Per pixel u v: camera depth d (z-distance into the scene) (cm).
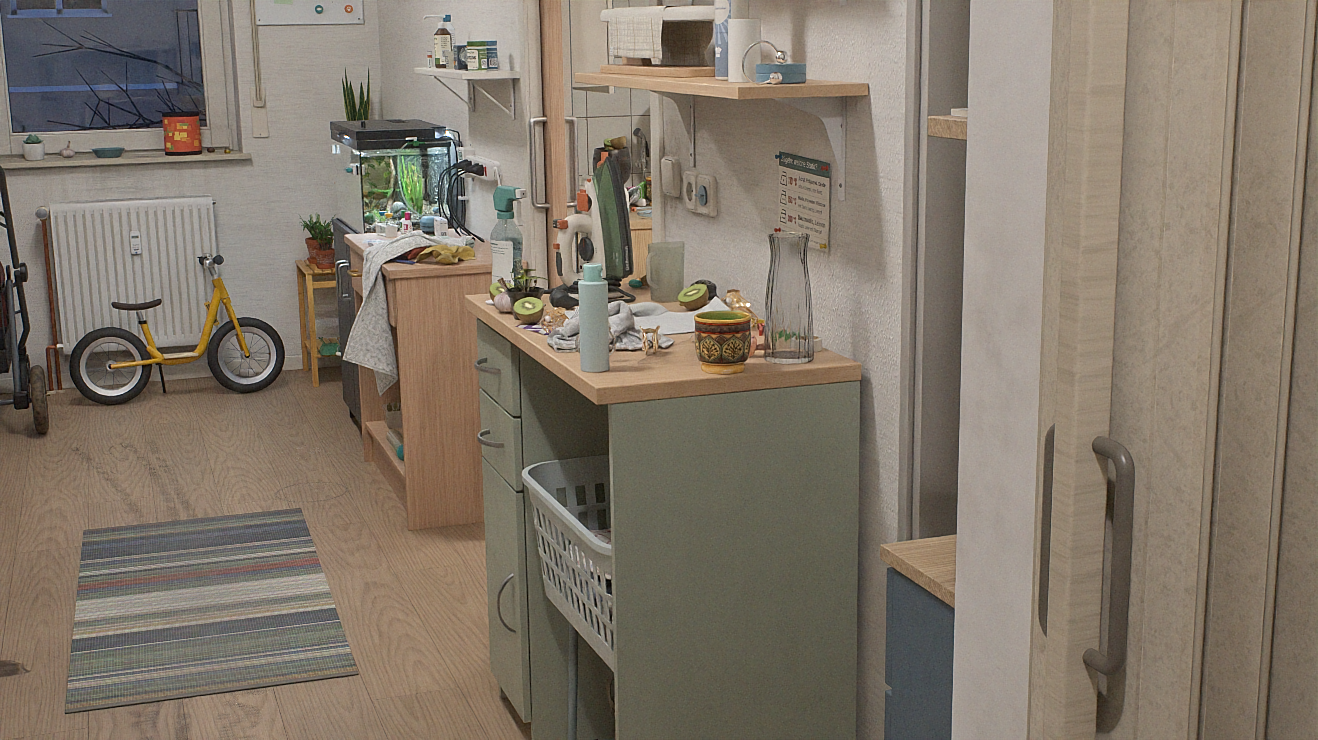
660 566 251.6
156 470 528.1
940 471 245.0
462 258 456.0
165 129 649.3
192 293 649.9
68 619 395.5
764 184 291.8
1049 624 117.8
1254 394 111.5
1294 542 117.2
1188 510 110.4
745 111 297.3
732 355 248.4
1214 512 115.8
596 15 456.9
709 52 312.1
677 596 253.6
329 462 534.6
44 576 427.0
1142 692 116.4
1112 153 109.2
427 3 565.1
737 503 253.9
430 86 572.6
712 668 258.3
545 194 451.9
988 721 135.4
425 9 569.4
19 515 481.2
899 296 245.5
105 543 452.2
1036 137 120.9
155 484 511.8
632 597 251.1
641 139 705.8
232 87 669.6
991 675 134.3
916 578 154.6
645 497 248.4
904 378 243.9
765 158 290.3
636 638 252.7
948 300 239.6
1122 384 114.4
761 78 251.1
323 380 659.0
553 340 270.8
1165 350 110.5
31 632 387.3
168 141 649.3
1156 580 113.8
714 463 251.2
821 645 264.2
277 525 466.3
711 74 287.2
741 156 301.1
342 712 339.4
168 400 627.6
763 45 286.8
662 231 345.4
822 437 256.6
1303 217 113.0
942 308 239.5
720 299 317.8
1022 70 122.0
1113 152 109.2
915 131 234.8
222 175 656.0
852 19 252.6
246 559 436.8
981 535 133.9
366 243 497.8
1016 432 127.2
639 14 297.6
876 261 251.8
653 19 292.0
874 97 247.7
